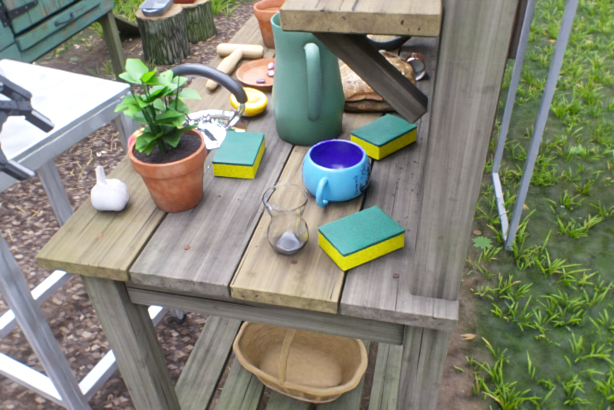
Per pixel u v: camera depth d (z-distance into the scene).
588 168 2.358
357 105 1.056
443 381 1.569
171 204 0.826
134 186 0.901
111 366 1.499
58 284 1.779
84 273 0.770
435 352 0.743
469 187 0.568
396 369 1.218
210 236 0.792
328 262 0.738
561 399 1.507
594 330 1.689
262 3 1.350
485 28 0.466
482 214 2.079
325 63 0.898
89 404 1.559
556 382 1.550
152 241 0.789
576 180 2.310
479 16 0.461
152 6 3.476
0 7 2.213
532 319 1.733
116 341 0.918
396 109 0.549
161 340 1.730
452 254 0.629
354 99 1.044
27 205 2.344
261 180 0.900
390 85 0.534
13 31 2.330
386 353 1.254
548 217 2.125
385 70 0.529
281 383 1.104
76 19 2.686
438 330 0.714
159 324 1.783
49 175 1.634
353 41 0.518
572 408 1.485
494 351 1.643
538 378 1.563
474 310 1.771
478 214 2.105
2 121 0.725
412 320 0.670
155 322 1.639
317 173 0.810
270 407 1.158
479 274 1.899
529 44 3.496
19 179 0.734
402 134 0.937
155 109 0.780
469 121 0.522
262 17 1.296
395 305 0.673
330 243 0.725
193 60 3.533
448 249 0.626
